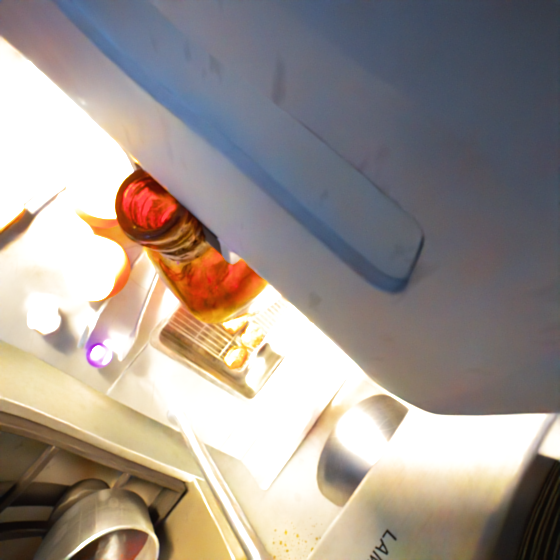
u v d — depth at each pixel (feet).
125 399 2.038
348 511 0.884
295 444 2.459
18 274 1.596
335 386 2.543
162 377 2.134
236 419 2.526
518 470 0.718
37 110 1.495
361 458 1.113
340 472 1.132
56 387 2.124
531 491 0.753
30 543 2.673
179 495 2.297
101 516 1.797
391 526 0.797
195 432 2.015
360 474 1.103
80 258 1.571
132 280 1.901
